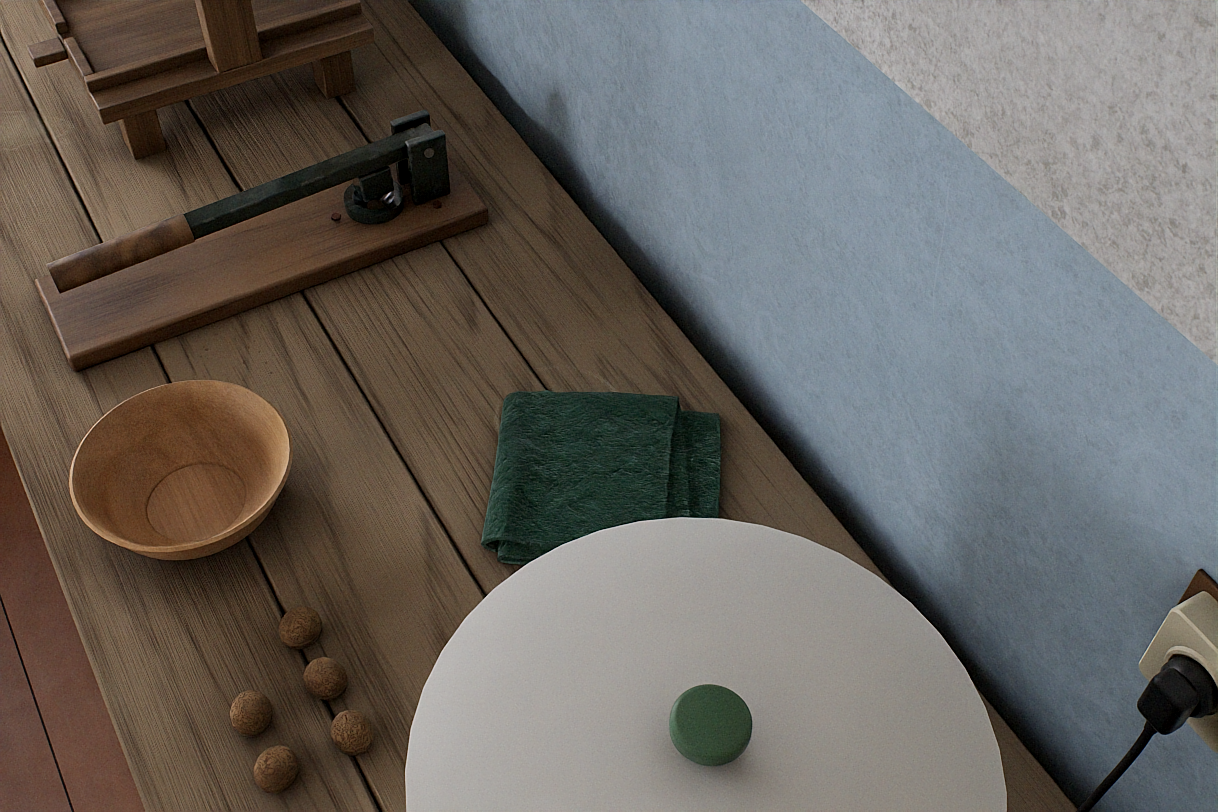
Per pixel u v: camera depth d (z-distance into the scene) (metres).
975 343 0.968
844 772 0.745
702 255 1.297
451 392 1.279
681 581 0.825
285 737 1.051
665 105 1.249
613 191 1.425
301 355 1.306
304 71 1.593
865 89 0.970
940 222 0.951
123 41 1.474
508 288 1.369
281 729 1.056
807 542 0.863
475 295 1.362
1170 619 0.845
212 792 1.022
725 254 1.255
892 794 0.738
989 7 0.828
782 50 1.045
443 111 1.550
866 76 0.963
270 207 1.333
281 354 1.307
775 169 1.120
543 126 1.528
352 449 1.234
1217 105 0.706
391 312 1.345
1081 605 0.973
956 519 1.077
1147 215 0.778
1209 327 0.768
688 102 1.208
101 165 1.479
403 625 1.117
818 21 0.989
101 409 1.259
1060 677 1.031
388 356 1.307
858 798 0.735
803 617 0.808
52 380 1.281
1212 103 0.709
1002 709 1.123
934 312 0.998
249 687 1.078
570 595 0.823
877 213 1.015
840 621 0.811
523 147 1.511
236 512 1.179
